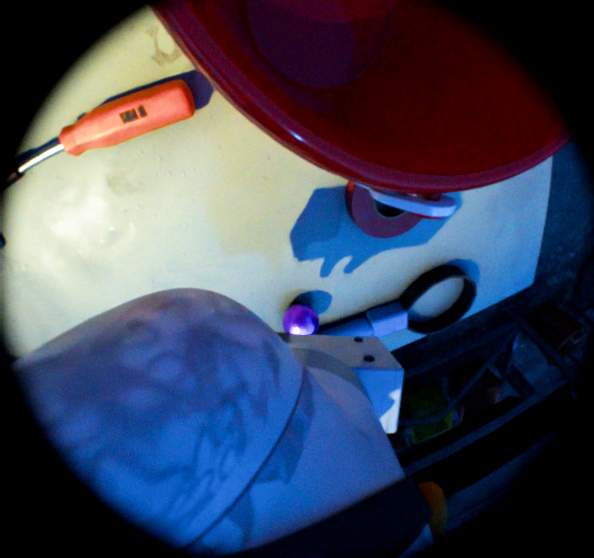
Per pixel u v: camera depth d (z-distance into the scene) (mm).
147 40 161
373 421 92
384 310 340
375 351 172
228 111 199
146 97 163
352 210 246
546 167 281
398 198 89
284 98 69
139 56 165
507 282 381
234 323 60
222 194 234
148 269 259
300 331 289
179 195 227
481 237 321
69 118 175
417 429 2446
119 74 169
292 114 66
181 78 180
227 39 58
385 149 86
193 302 61
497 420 1446
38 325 267
